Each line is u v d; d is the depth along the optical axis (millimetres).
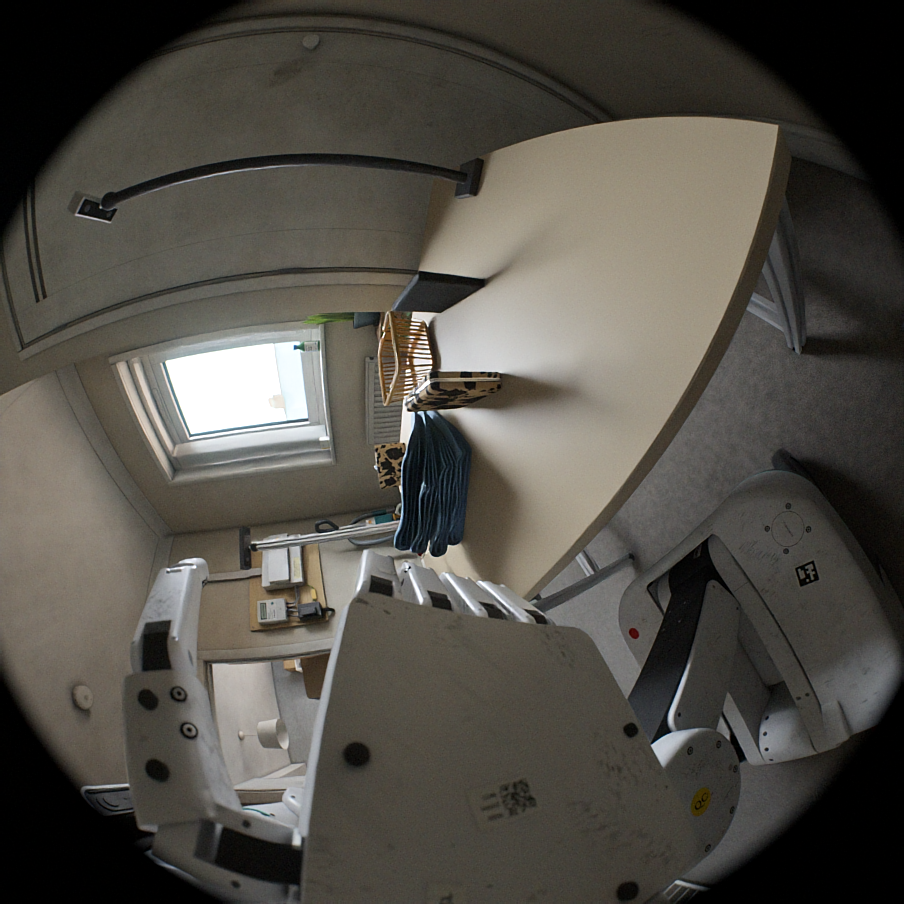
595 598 1041
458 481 443
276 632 1252
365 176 442
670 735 138
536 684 53
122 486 997
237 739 1205
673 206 100
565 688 54
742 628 325
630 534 879
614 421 189
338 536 748
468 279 312
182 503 1346
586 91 317
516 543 333
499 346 316
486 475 386
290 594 1437
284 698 2376
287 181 382
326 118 303
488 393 336
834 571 135
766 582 238
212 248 405
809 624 152
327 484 1753
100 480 805
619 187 127
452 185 346
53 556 380
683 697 185
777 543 230
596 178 140
